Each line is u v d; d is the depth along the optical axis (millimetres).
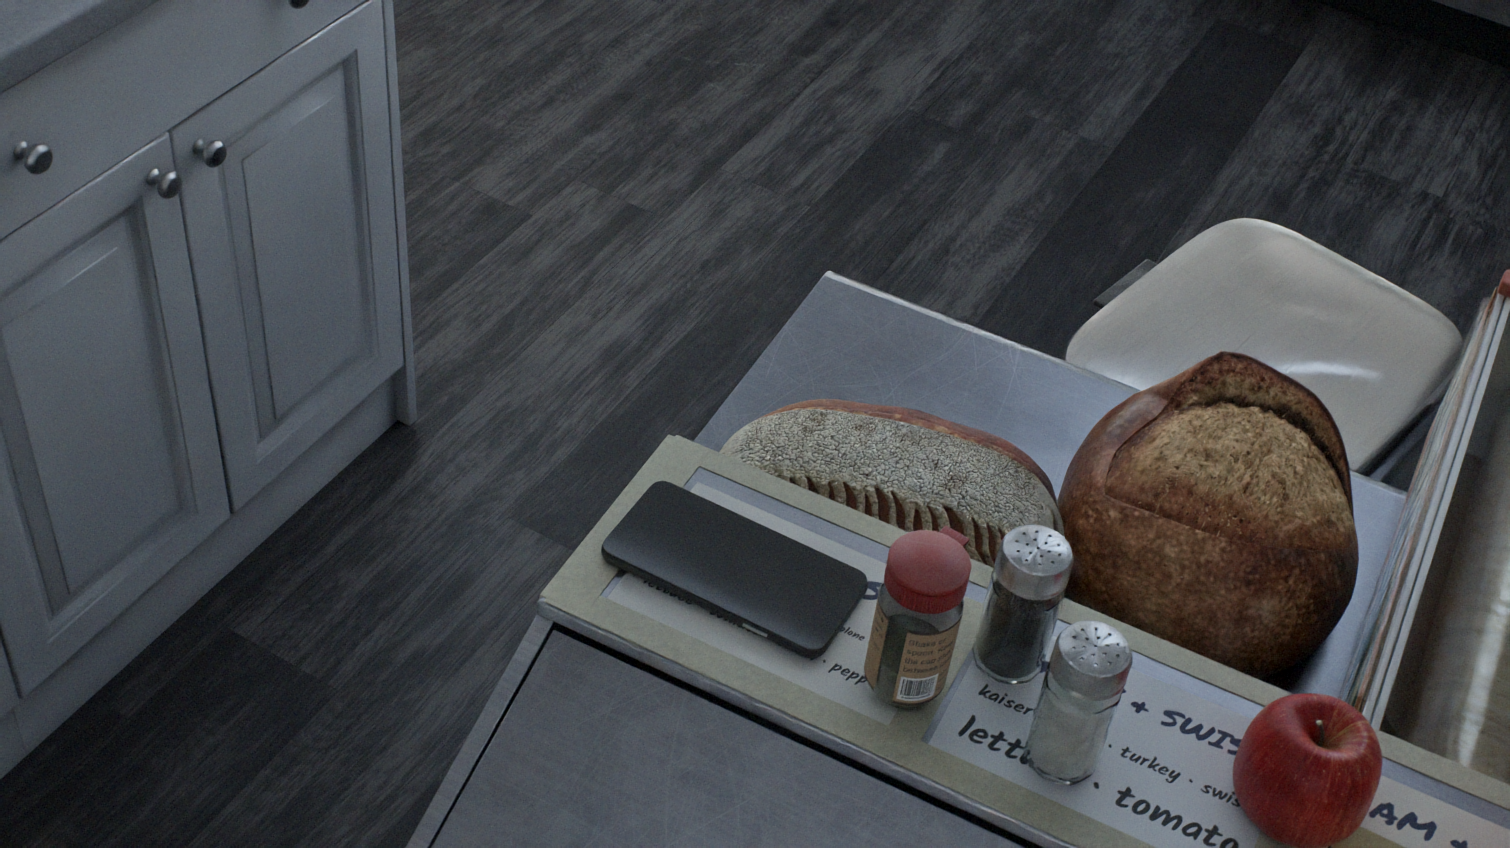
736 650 1071
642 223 3030
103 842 2117
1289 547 1323
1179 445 1361
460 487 2567
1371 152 3366
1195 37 3603
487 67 3318
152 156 1920
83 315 1927
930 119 3320
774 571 1105
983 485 1356
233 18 1944
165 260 2008
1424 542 1254
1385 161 3349
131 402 2057
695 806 1034
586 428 2673
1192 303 2014
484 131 3177
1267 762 979
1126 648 971
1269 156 3328
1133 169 3262
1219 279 2049
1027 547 1017
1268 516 1325
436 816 1046
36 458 1954
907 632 995
